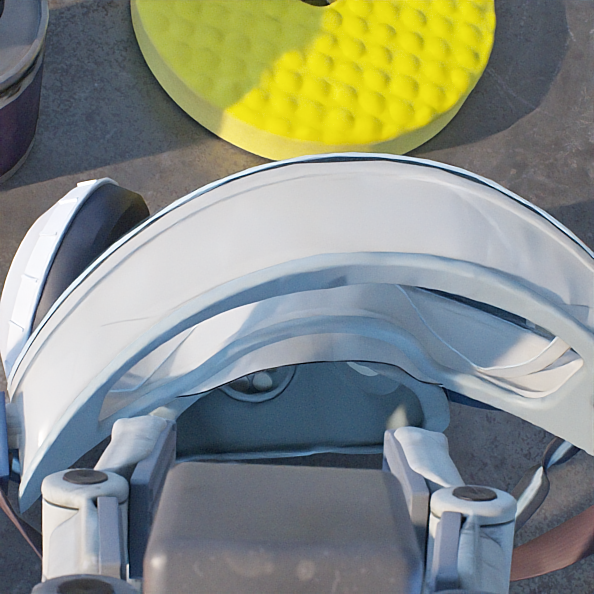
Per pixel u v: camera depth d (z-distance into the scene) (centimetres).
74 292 35.5
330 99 55.0
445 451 29.1
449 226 37.1
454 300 47.3
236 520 16.6
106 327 35.1
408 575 15.7
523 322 46.6
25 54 47.4
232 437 48.9
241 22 55.5
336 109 54.8
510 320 43.7
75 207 43.4
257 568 15.7
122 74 56.2
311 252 35.8
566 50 61.6
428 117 55.6
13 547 47.6
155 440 28.6
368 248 36.2
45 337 35.3
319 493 17.8
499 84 60.0
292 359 50.4
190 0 55.4
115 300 35.3
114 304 35.3
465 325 43.8
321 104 54.8
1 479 34.9
